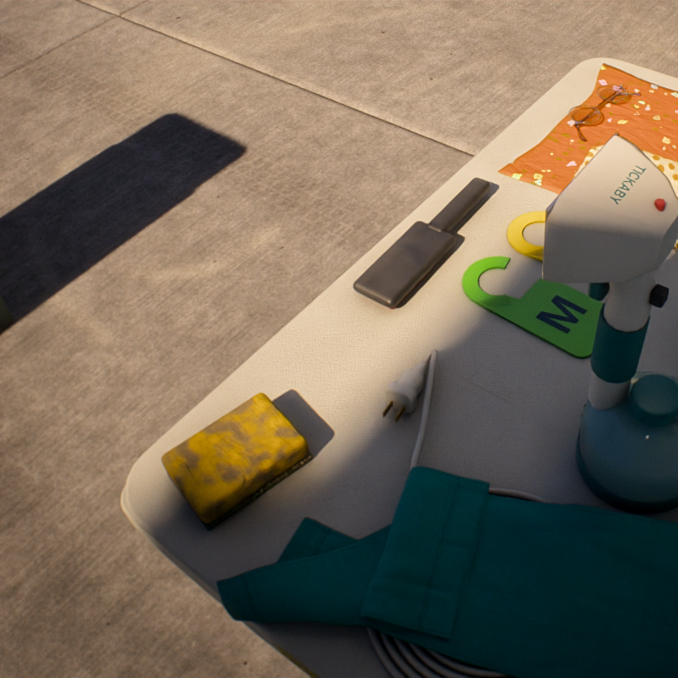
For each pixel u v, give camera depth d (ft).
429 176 7.144
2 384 5.229
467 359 2.449
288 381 2.382
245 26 9.592
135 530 4.382
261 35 9.384
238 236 6.536
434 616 1.726
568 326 2.536
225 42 9.276
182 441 2.195
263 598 1.742
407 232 2.827
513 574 1.824
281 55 8.973
